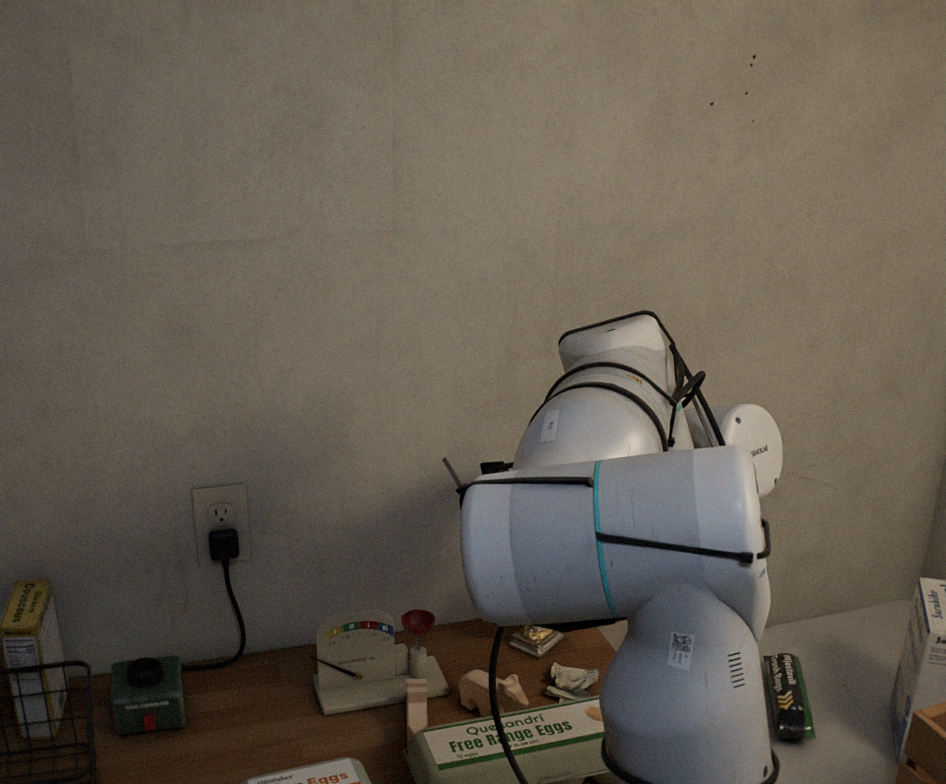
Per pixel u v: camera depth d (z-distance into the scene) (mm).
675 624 640
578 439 747
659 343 1025
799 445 1674
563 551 643
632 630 670
